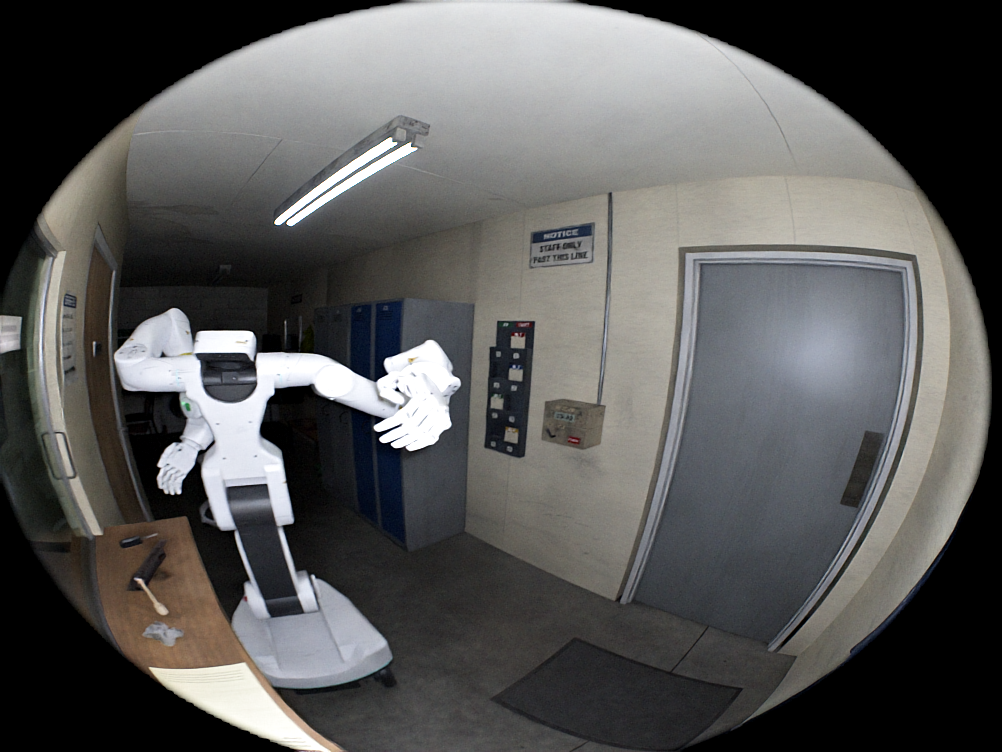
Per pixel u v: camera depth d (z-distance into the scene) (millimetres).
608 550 1702
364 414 2253
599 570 1744
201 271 3355
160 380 667
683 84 574
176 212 1480
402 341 1880
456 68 614
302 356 835
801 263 1058
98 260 942
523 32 435
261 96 625
